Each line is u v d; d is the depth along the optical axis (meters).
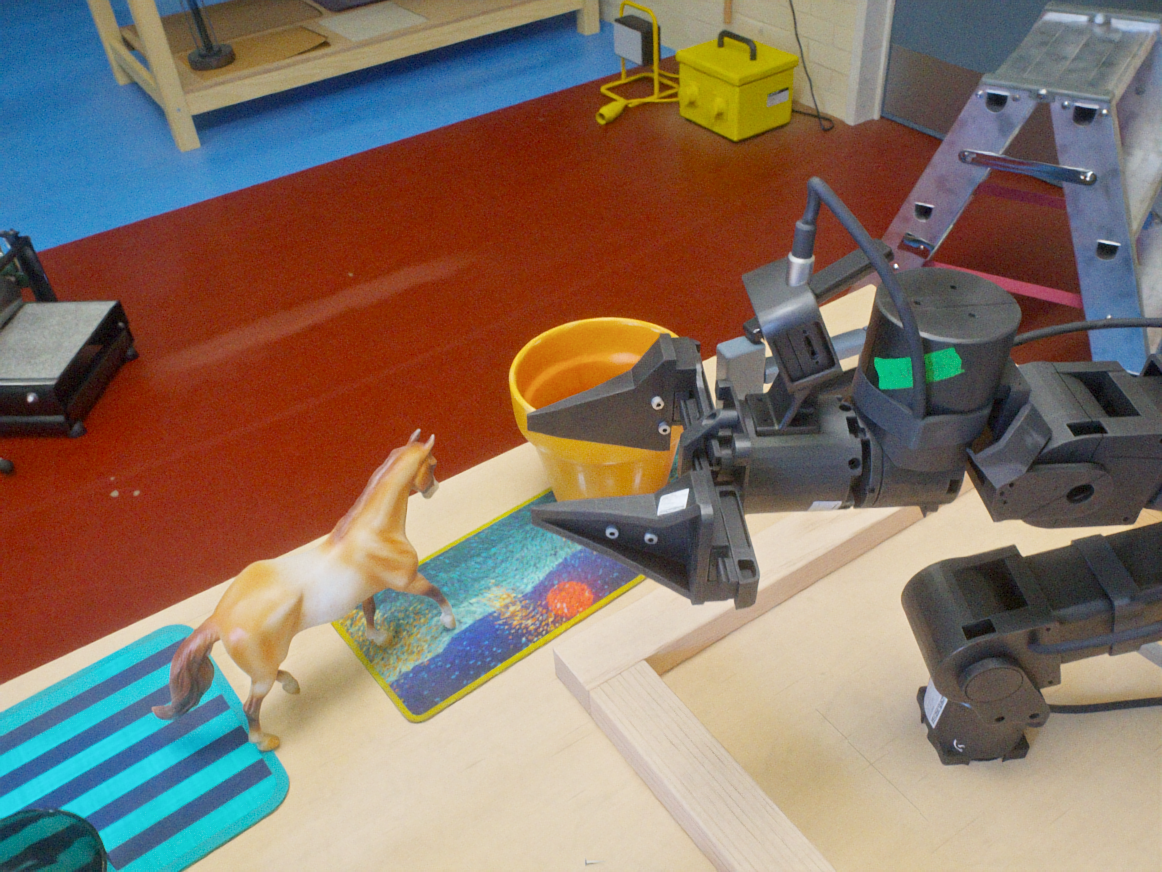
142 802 0.660
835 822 0.624
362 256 2.923
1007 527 0.802
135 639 0.771
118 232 3.134
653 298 2.656
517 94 3.784
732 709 0.690
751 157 3.255
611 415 0.531
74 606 1.953
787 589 0.752
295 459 2.247
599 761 0.666
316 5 4.115
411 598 0.780
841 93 3.388
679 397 0.532
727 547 0.442
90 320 2.439
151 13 3.291
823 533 0.769
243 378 2.497
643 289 2.693
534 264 2.828
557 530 0.473
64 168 3.529
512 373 0.775
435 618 0.763
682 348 0.534
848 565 0.782
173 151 3.582
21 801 0.666
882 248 0.852
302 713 0.710
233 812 0.650
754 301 0.439
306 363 2.529
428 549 0.824
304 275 2.862
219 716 0.707
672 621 0.713
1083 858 0.597
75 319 2.446
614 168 3.257
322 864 0.624
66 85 4.163
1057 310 2.499
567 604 0.766
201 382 2.495
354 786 0.664
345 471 2.206
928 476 0.483
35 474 2.264
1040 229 2.800
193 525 2.105
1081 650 0.579
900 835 0.615
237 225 3.120
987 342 0.432
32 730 0.708
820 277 0.854
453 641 0.746
